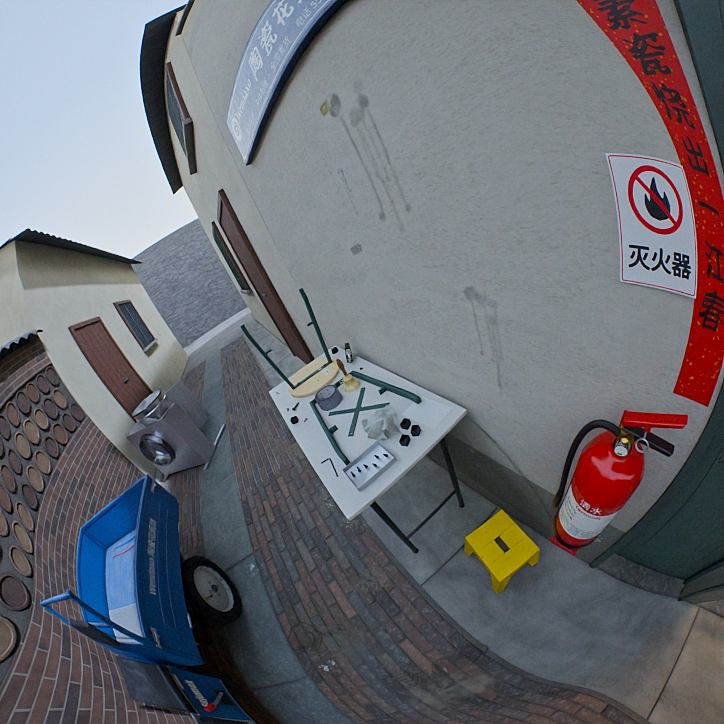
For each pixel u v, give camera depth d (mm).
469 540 823
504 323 522
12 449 465
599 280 300
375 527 1256
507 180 333
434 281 631
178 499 1983
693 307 162
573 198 265
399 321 890
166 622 445
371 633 765
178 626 478
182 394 2848
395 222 610
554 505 506
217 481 2039
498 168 330
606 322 321
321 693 472
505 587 745
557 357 446
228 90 753
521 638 500
